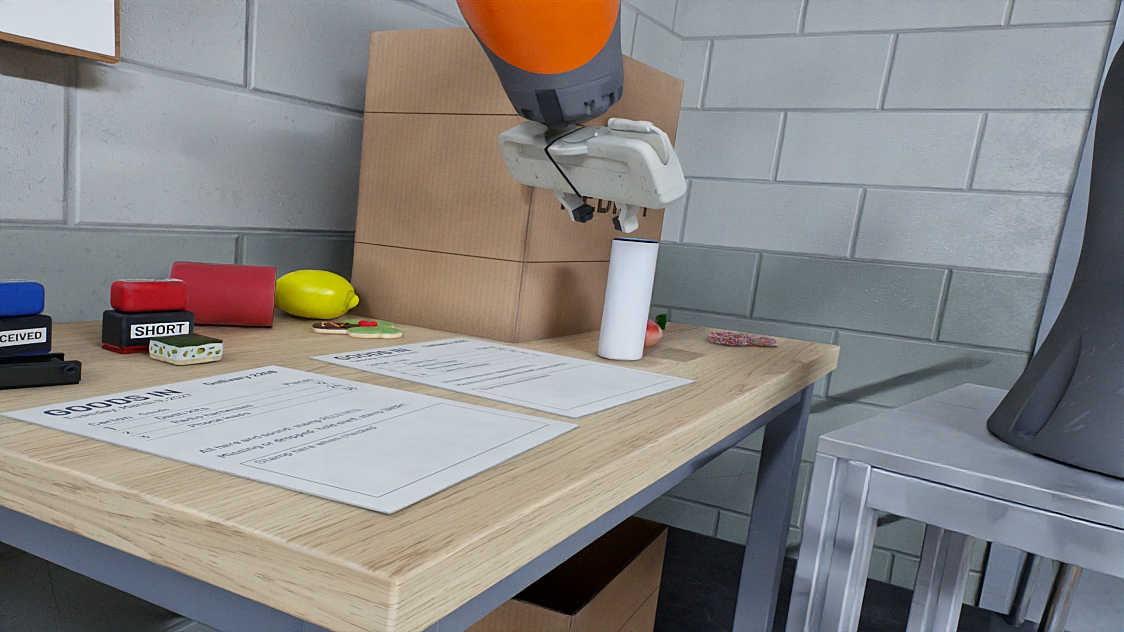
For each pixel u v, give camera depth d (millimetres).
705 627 1518
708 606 1600
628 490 540
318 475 443
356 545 362
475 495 435
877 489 602
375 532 378
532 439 544
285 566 362
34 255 819
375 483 437
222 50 955
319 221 1129
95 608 952
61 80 812
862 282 1923
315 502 409
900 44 1846
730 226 2053
